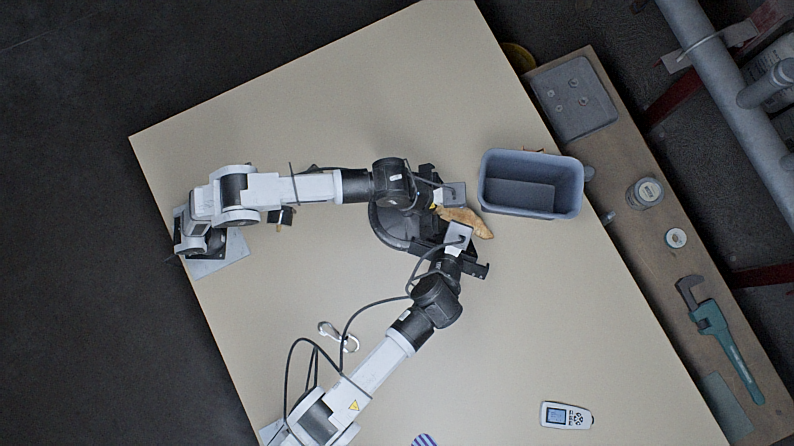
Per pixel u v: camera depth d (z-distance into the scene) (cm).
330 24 228.4
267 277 128.1
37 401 205.1
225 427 202.0
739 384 147.2
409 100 134.7
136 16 230.8
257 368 124.6
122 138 221.8
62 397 205.1
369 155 132.6
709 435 120.2
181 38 228.7
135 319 209.4
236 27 229.0
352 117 134.3
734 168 214.4
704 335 149.5
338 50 137.4
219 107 135.5
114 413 203.7
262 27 228.8
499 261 127.6
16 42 229.9
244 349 125.4
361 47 137.4
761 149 130.6
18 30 230.8
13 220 217.0
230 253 128.0
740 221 210.8
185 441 201.5
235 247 128.2
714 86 134.9
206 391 204.4
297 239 129.5
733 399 144.8
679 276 152.4
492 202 129.6
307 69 136.7
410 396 122.9
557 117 160.5
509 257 127.7
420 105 134.5
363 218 130.0
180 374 205.6
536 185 130.0
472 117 133.7
